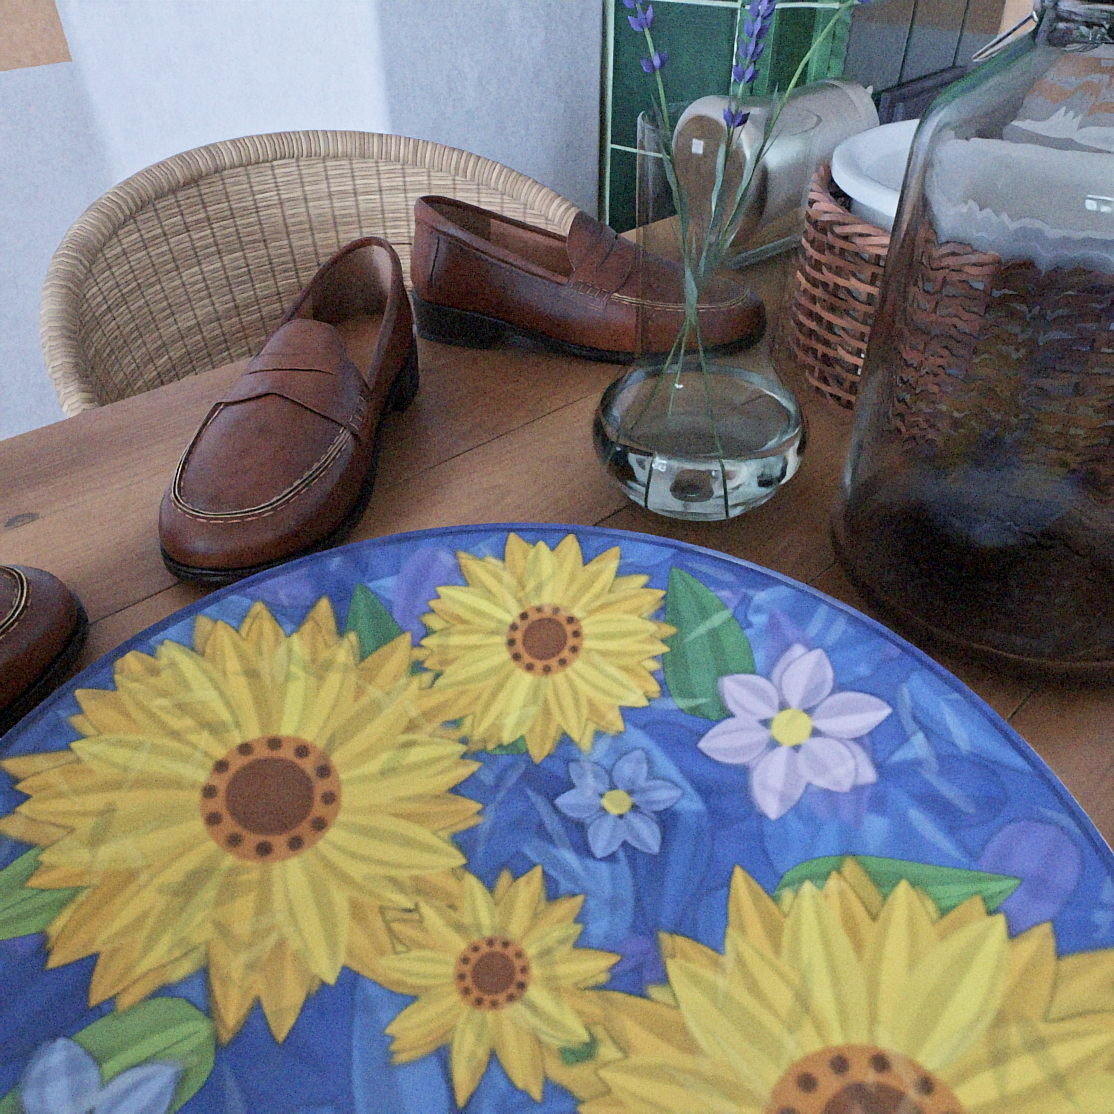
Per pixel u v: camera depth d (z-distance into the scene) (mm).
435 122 1275
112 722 316
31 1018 244
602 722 340
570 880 292
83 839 286
